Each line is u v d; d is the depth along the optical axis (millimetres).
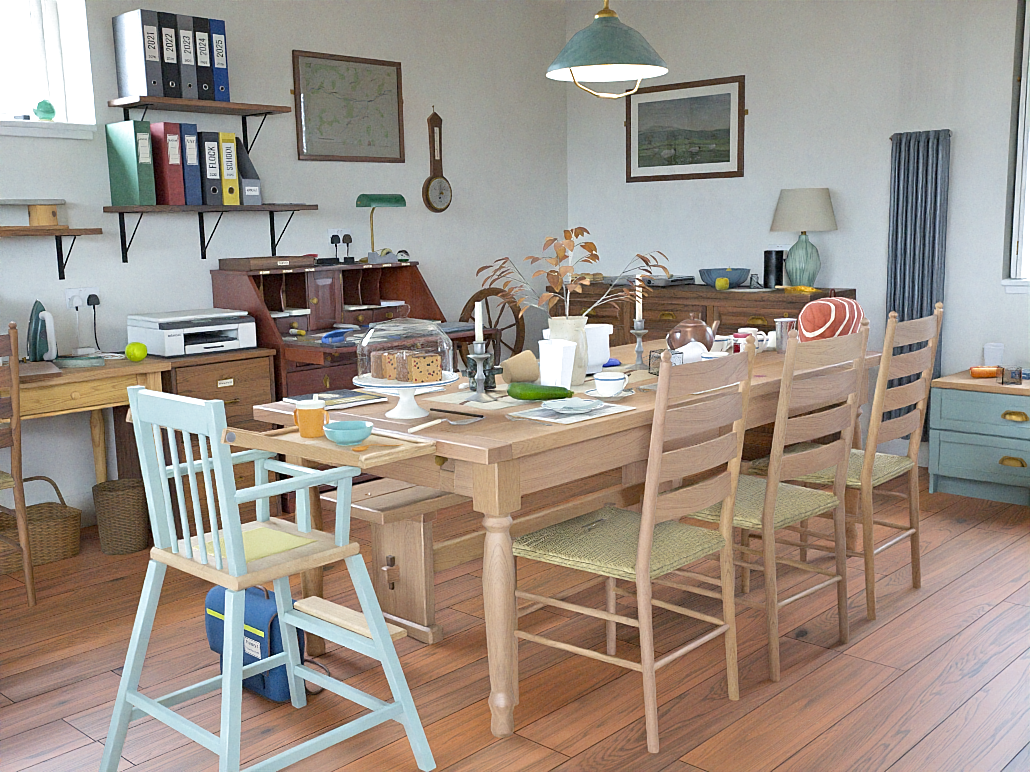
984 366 4863
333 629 2626
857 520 3403
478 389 3090
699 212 6148
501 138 6321
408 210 5850
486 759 2586
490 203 6302
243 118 5062
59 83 4687
